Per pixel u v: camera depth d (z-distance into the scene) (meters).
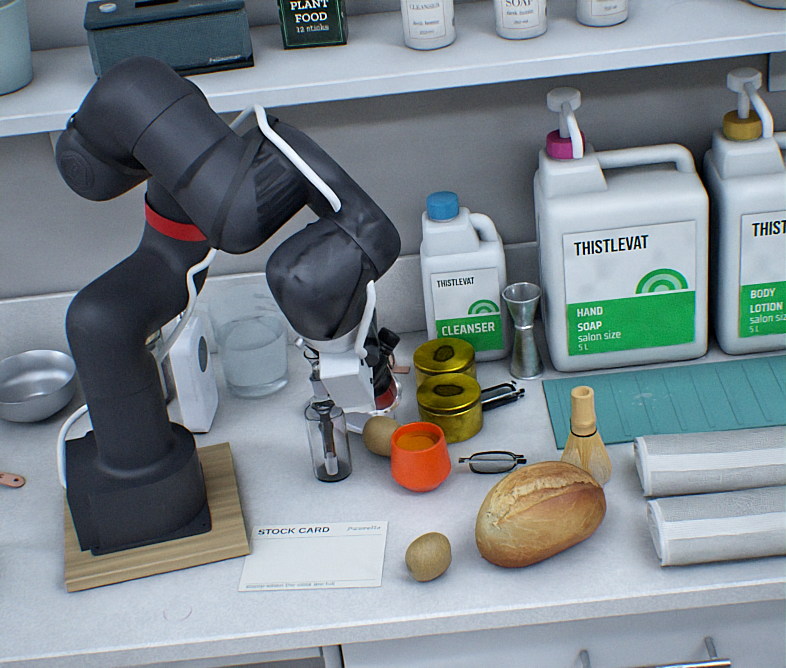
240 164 1.270
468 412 1.687
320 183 1.268
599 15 1.584
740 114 1.689
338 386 1.363
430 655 1.511
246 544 1.559
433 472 1.607
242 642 1.469
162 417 1.549
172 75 1.294
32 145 1.776
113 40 1.561
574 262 1.709
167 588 1.536
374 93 1.546
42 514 1.666
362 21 1.685
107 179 1.340
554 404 1.742
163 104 1.273
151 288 1.500
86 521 1.556
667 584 1.464
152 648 1.469
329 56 1.600
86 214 1.827
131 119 1.276
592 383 1.771
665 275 1.723
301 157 1.280
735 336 1.773
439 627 1.469
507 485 1.503
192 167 1.270
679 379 1.760
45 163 1.789
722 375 1.757
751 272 1.725
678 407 1.711
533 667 1.526
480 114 1.778
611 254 1.705
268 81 1.556
